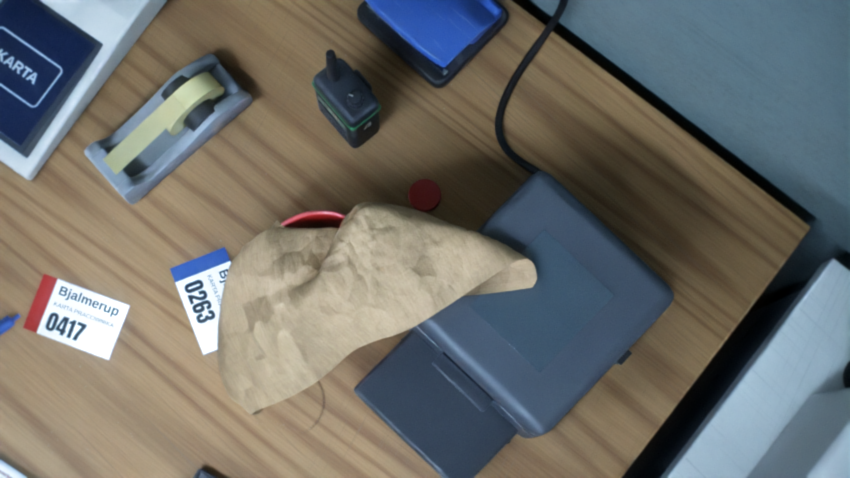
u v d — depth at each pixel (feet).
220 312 4.667
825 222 4.947
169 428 4.813
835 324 4.926
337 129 4.854
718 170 4.926
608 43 4.902
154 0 4.859
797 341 4.918
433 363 4.483
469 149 4.933
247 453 4.804
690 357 4.846
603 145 4.936
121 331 4.854
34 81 4.785
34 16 4.813
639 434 4.813
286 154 4.930
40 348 4.846
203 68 4.844
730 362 5.704
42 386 4.830
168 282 4.875
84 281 4.874
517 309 4.400
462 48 4.763
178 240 4.892
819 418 4.486
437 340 4.412
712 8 4.083
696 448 4.873
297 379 4.530
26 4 4.818
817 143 4.400
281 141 4.935
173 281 4.875
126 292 4.870
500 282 4.402
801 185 4.803
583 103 4.954
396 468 4.798
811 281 5.006
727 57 4.311
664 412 4.822
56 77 4.786
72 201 4.909
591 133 4.941
